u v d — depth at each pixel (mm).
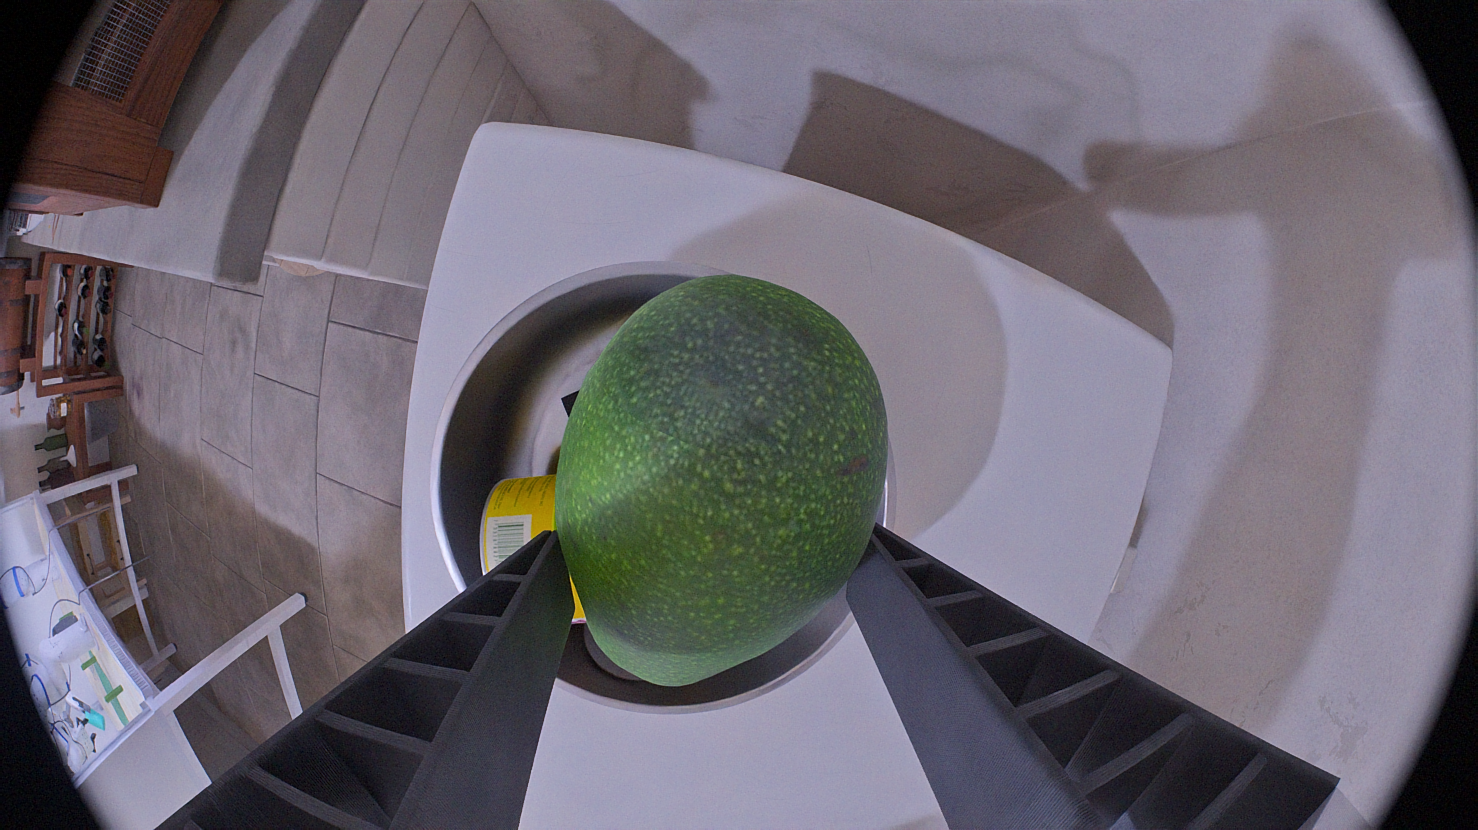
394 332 1042
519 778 51
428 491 265
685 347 65
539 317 198
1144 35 215
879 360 282
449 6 340
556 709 291
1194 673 247
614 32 468
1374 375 110
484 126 243
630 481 63
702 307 68
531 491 201
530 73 583
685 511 61
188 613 1015
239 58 161
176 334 902
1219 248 301
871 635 86
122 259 158
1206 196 311
